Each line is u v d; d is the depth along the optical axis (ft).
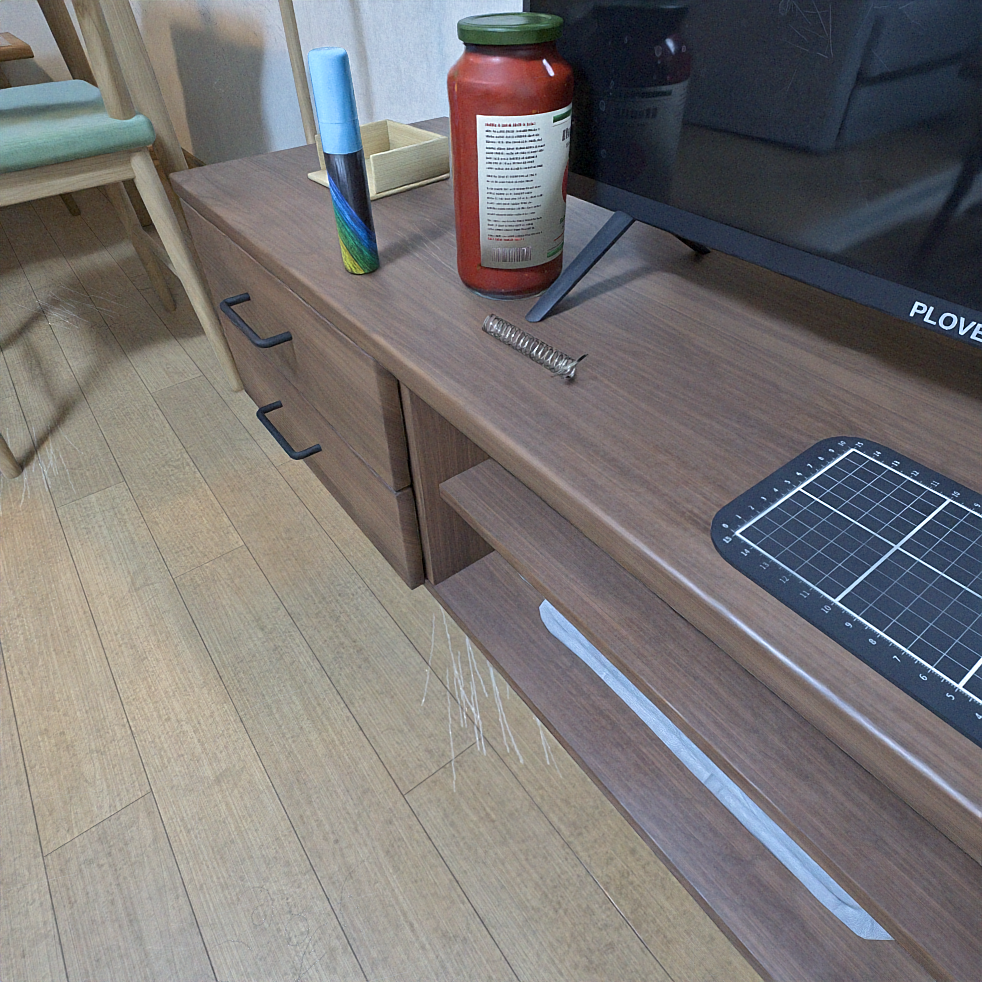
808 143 1.101
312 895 1.860
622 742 1.747
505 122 1.285
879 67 0.972
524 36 1.210
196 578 2.761
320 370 1.925
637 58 1.297
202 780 2.116
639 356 1.367
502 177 1.357
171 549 2.891
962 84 0.902
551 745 2.172
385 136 2.432
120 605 2.663
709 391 1.263
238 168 2.453
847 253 1.127
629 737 1.757
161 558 2.852
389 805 2.041
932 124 0.949
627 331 1.448
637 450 1.134
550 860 1.912
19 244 5.671
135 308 4.683
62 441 3.511
